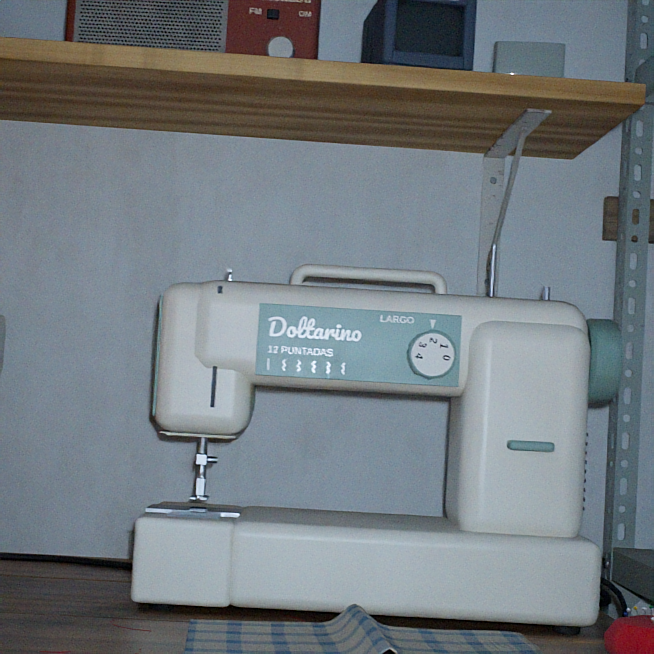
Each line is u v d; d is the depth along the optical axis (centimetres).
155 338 139.4
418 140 137.2
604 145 143.3
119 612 102.7
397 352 108.5
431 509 140.0
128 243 139.9
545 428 107.2
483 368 107.6
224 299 108.7
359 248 141.2
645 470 141.5
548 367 107.5
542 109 119.5
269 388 139.8
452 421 115.3
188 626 98.1
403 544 104.2
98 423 138.6
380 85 114.6
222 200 140.7
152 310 139.6
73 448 138.3
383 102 120.9
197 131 139.6
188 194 140.5
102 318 139.3
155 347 139.4
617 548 137.4
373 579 104.0
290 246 140.8
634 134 141.4
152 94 123.3
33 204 139.6
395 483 140.0
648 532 141.1
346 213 141.3
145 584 103.6
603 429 141.5
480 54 143.2
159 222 140.2
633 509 139.0
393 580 104.0
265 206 140.9
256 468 139.2
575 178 142.9
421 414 140.5
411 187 141.9
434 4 123.2
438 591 104.0
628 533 138.8
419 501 140.0
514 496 106.8
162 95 123.4
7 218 139.3
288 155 141.4
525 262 142.1
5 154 139.7
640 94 115.7
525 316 109.1
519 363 107.5
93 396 138.7
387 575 104.0
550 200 142.6
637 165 143.4
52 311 139.0
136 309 139.5
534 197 142.6
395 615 104.4
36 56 113.0
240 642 92.4
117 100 126.8
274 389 139.8
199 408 108.4
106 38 124.0
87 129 140.3
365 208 141.5
